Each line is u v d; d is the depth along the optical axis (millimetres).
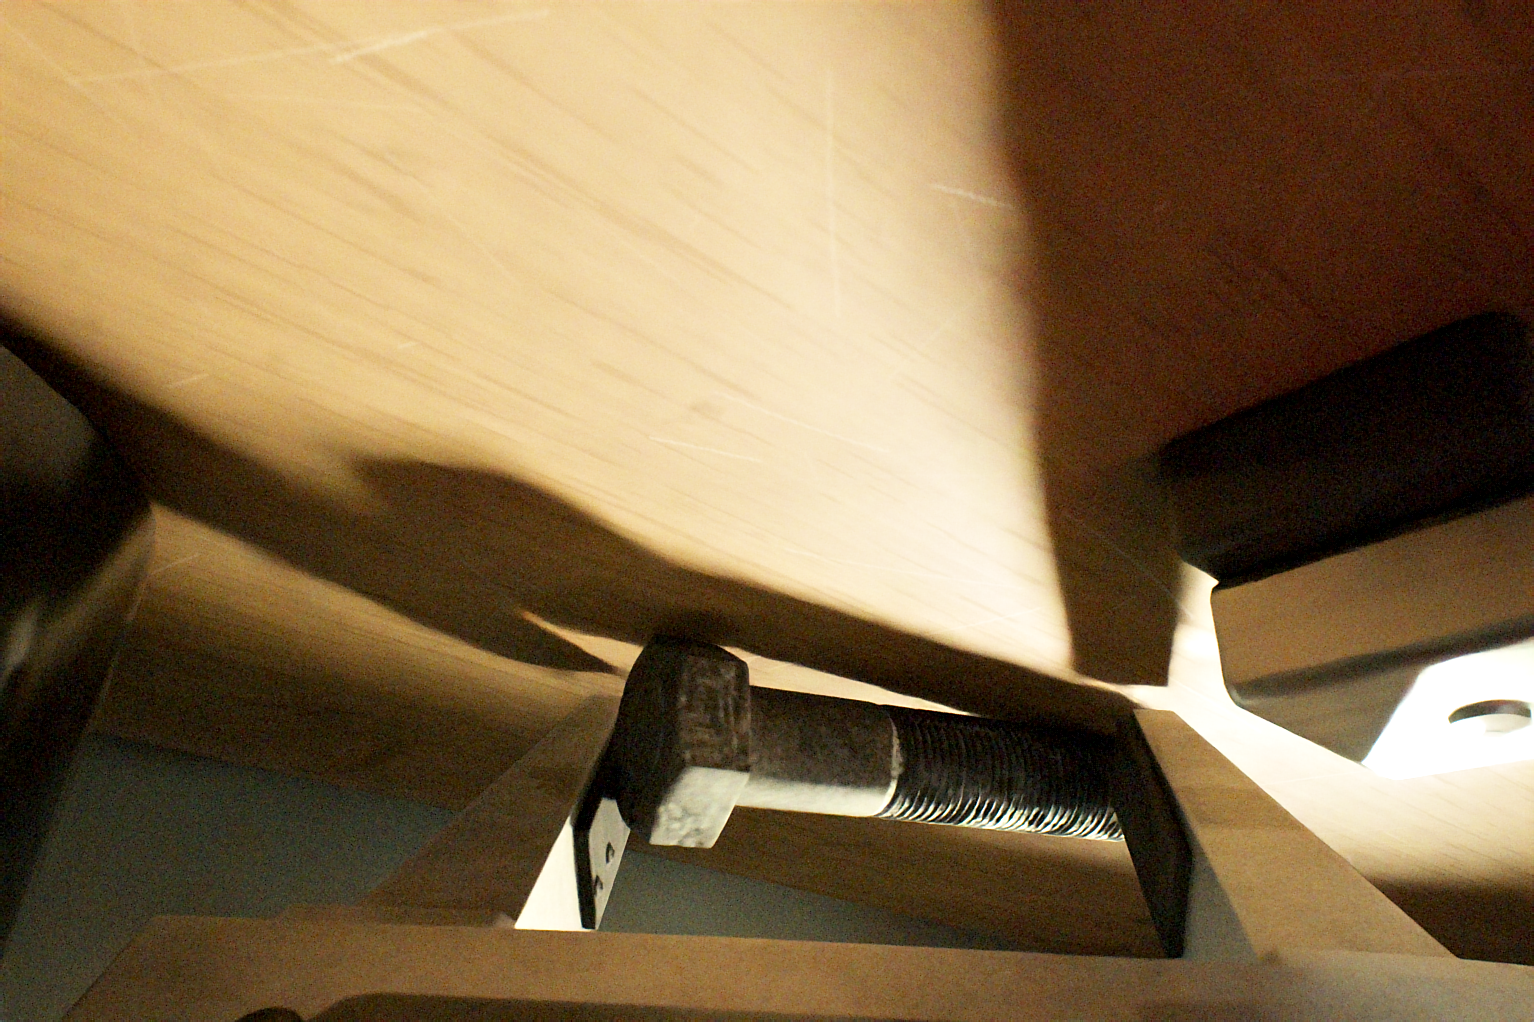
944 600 138
